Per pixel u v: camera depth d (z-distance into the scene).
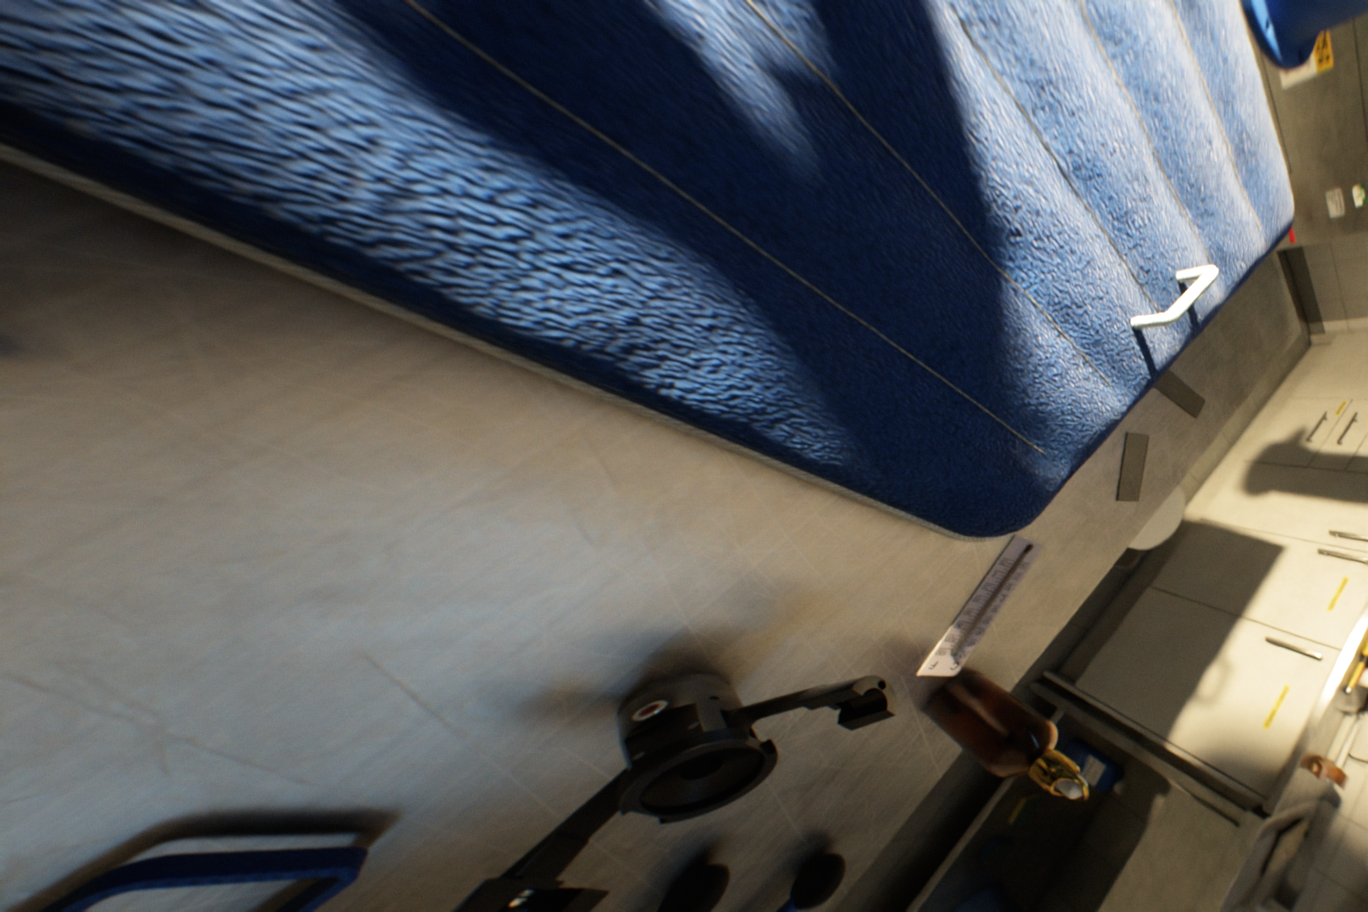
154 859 0.124
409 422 0.137
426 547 0.145
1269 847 1.132
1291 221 0.376
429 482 0.143
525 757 0.174
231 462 0.120
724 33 0.133
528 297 0.121
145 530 0.115
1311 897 1.329
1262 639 1.324
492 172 0.111
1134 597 1.692
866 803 0.287
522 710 0.170
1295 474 1.709
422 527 0.144
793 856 0.262
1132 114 0.243
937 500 0.223
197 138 0.088
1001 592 0.317
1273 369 2.131
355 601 0.139
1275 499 1.664
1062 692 1.651
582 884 0.196
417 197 0.105
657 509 0.182
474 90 0.109
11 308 0.099
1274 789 1.033
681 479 0.184
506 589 0.160
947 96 0.176
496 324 0.121
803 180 0.152
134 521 0.114
